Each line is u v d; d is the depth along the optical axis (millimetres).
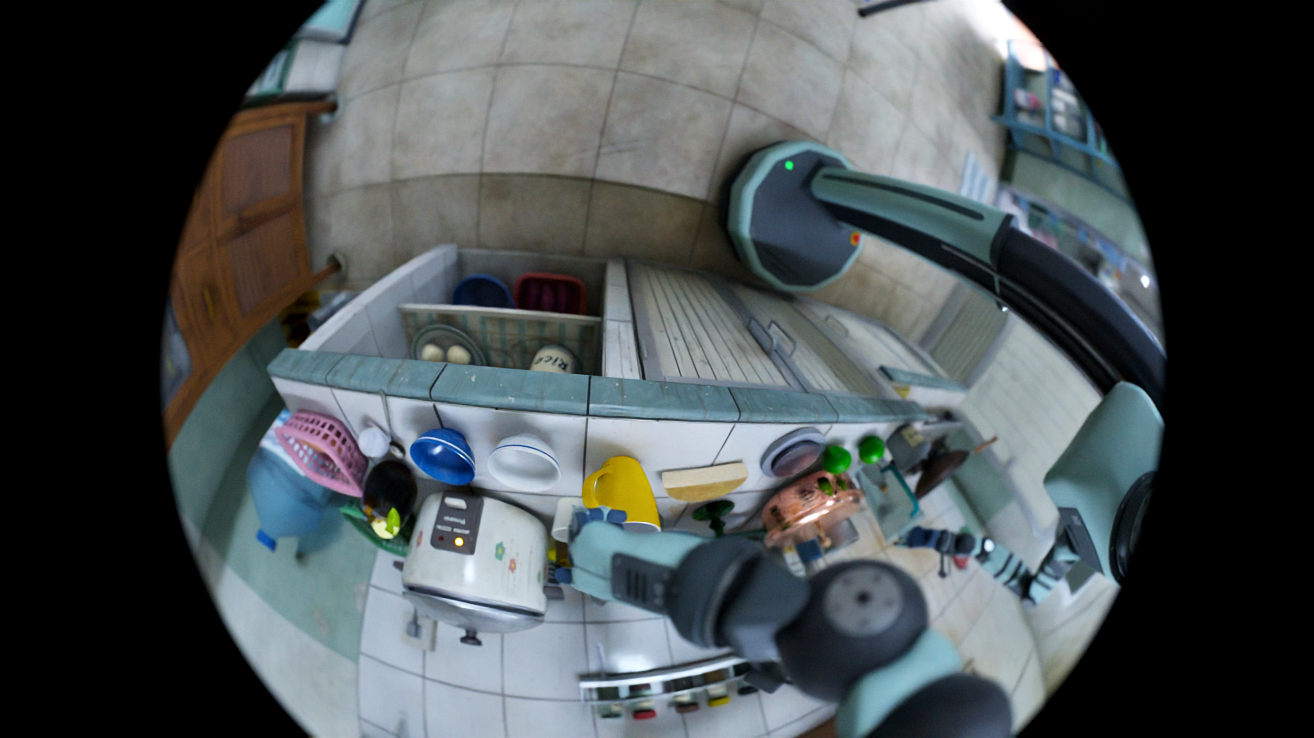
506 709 292
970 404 1120
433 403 290
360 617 292
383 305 471
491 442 345
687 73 609
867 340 943
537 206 830
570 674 411
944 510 998
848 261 864
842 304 1270
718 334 609
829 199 637
